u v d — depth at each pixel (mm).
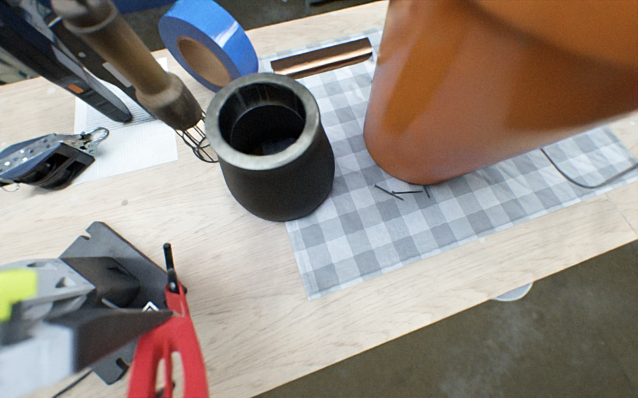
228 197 320
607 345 1086
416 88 170
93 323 112
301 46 413
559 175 336
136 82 191
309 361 258
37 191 320
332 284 284
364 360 1055
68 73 256
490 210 317
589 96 111
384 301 279
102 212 311
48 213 310
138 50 174
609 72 98
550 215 317
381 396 1012
